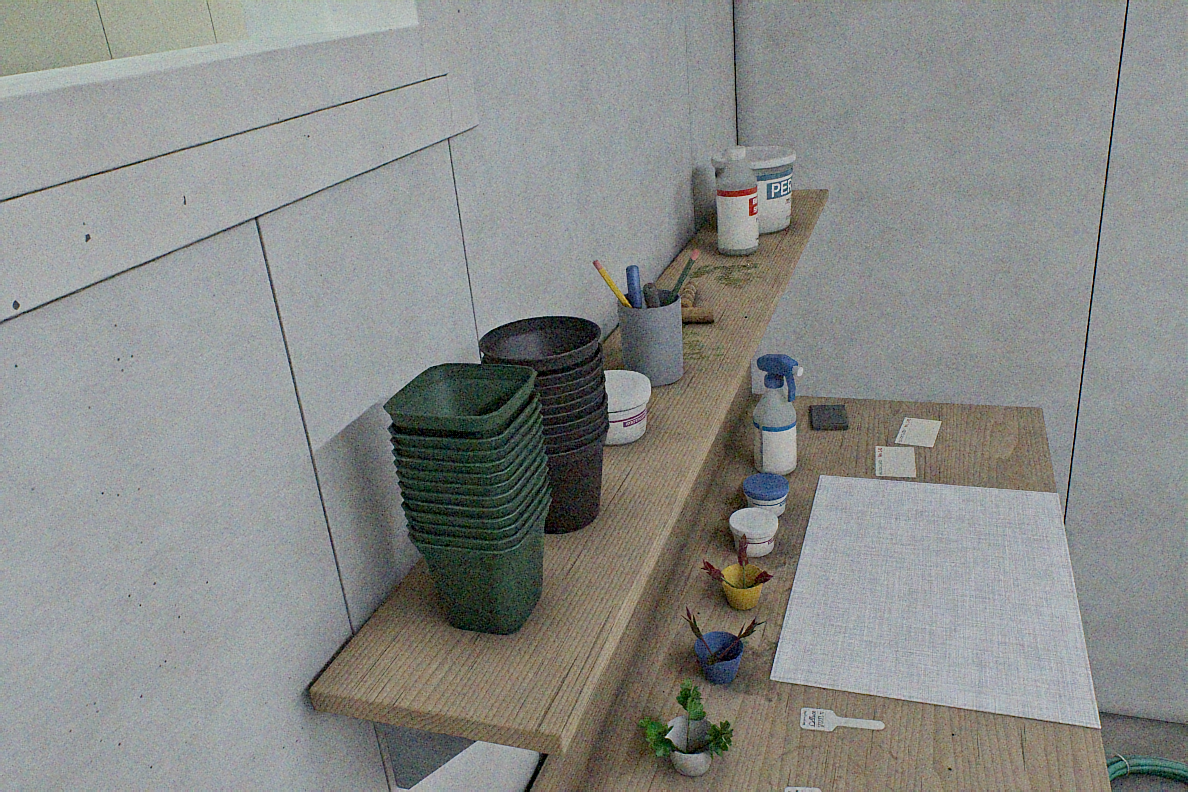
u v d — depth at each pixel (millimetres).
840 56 2014
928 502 1802
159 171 562
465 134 933
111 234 532
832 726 1312
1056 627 1451
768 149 1771
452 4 881
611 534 872
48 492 511
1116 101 1888
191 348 603
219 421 630
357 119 748
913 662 1411
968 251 2090
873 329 2228
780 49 2046
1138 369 2077
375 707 699
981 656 1409
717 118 1958
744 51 2071
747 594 1539
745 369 1222
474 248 963
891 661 1417
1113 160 1930
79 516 530
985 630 1460
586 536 873
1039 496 1785
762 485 1808
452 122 894
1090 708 1297
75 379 523
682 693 1294
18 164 471
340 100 718
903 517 1763
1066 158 1956
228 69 605
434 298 892
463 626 760
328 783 770
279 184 664
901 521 1752
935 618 1496
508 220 1036
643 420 1033
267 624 687
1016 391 2180
